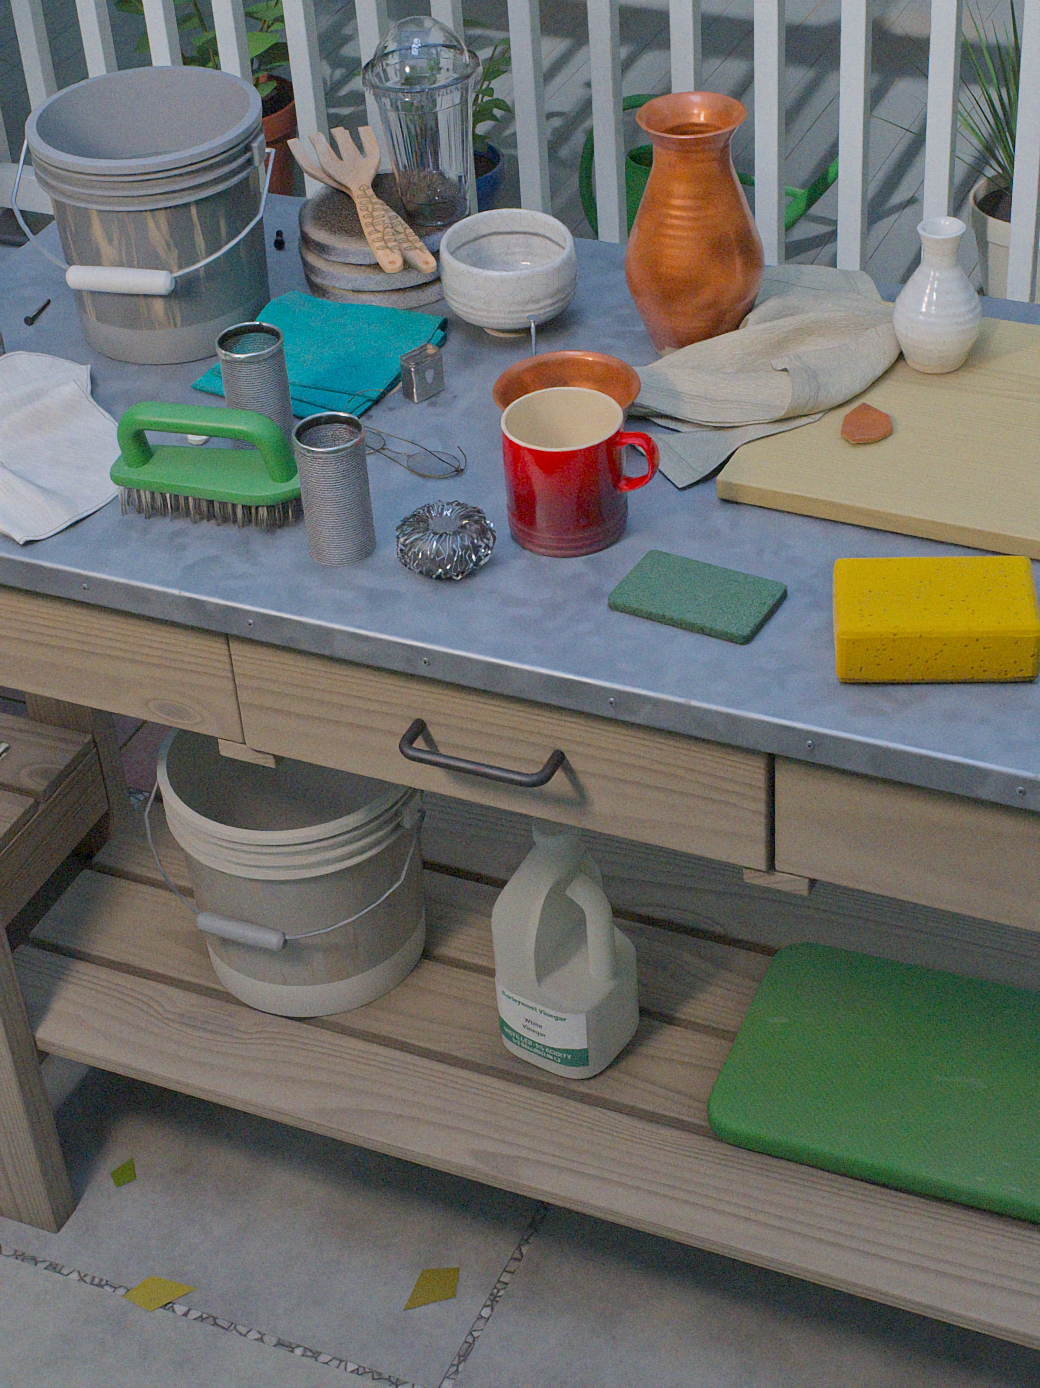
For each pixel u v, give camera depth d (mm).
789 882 1738
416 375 1952
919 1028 2207
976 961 2310
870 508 1769
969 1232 2055
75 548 1833
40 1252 2414
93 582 1810
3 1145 2375
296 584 1776
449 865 2470
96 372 2043
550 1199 2130
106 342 2051
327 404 1961
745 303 1948
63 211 1990
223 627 1780
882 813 1663
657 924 2393
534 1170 2142
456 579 1763
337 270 2083
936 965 2309
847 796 1667
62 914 2450
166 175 1931
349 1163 2479
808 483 1798
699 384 1916
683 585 1726
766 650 1674
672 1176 2126
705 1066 2226
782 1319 2290
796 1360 2252
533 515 1764
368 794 2400
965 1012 2219
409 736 1773
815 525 1791
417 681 1767
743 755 1678
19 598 1902
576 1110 2194
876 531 1779
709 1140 2156
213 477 1831
